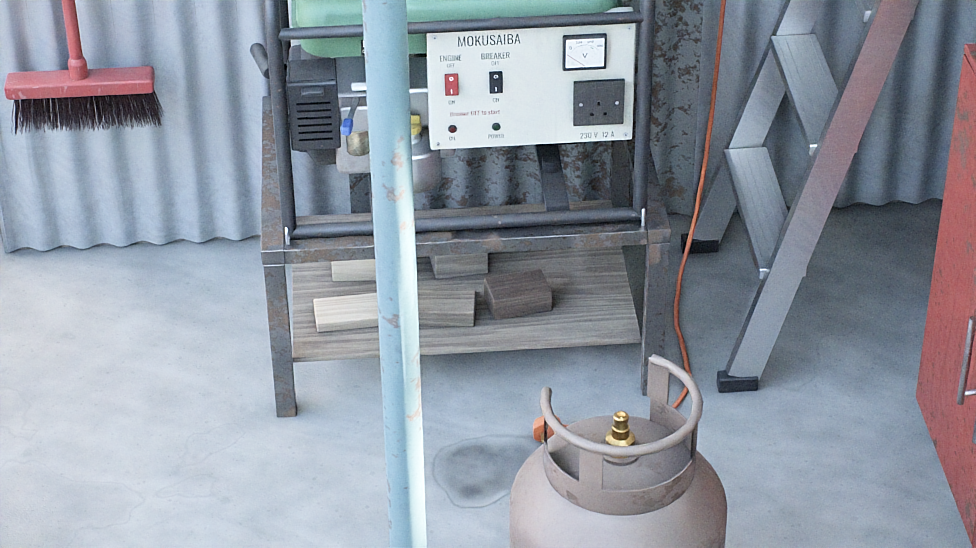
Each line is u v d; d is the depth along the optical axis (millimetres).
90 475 3756
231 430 3848
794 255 3762
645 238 3702
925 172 4344
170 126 4154
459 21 3459
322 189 4261
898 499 3685
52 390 3944
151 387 3947
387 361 2615
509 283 3930
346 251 3669
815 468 3750
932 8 4123
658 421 3147
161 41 4043
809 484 3717
